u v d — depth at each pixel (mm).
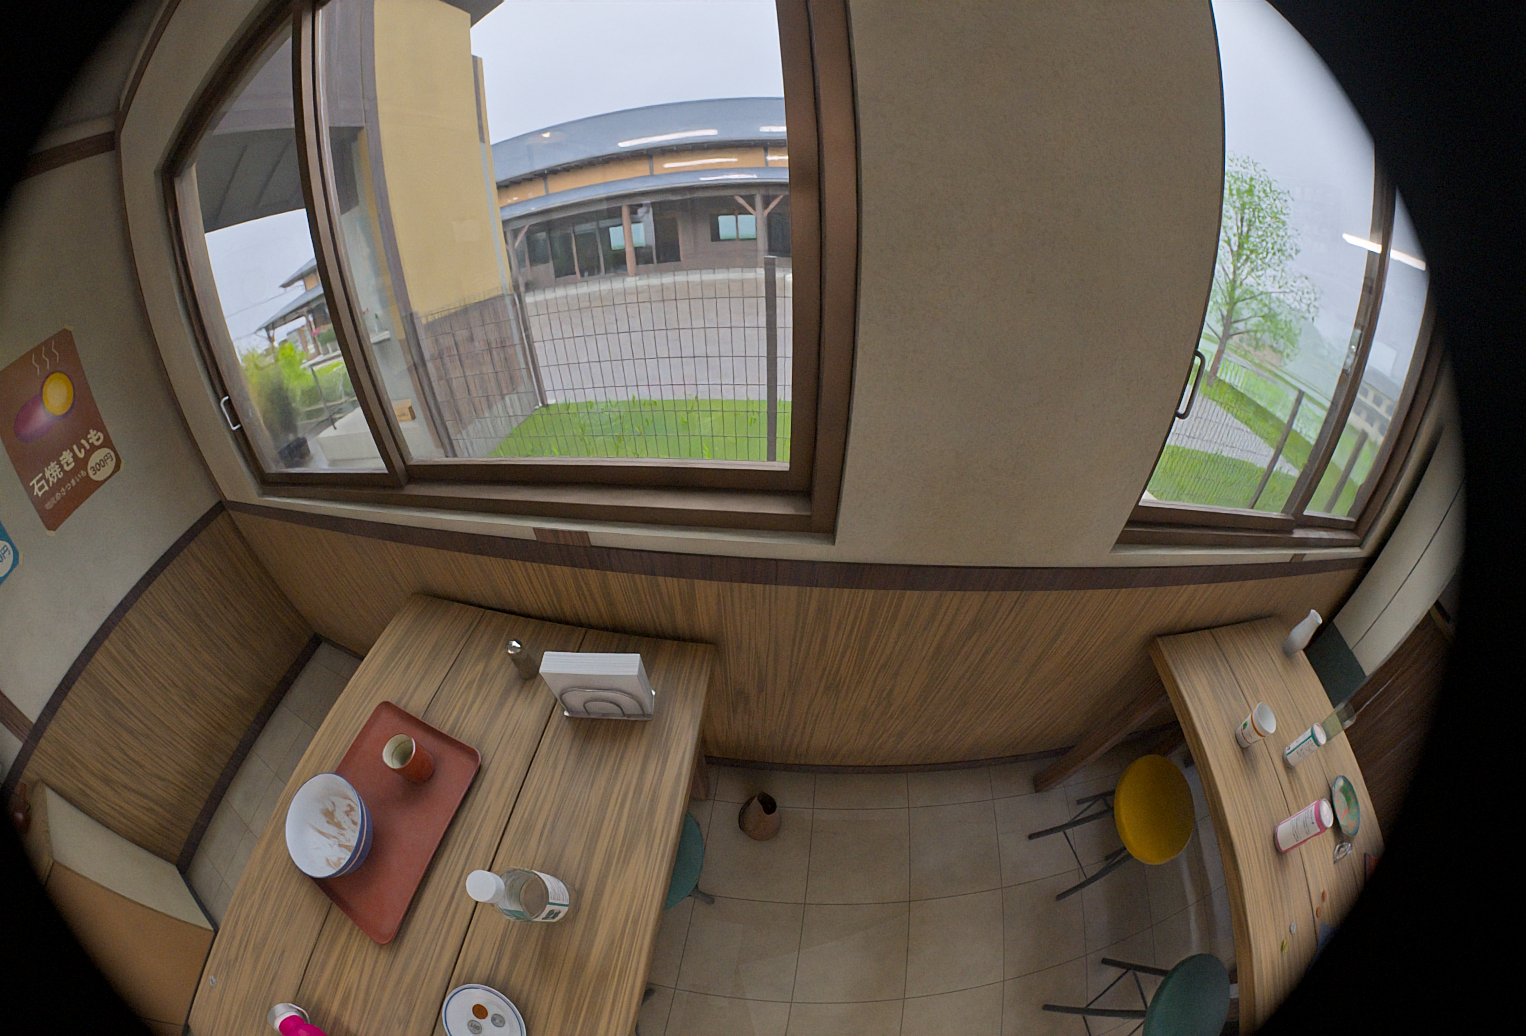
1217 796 242
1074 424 392
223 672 942
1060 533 486
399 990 209
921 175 288
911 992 503
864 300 380
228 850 567
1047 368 366
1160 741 762
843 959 630
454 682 664
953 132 251
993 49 178
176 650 726
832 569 594
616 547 652
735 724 966
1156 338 292
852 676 763
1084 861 630
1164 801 433
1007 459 444
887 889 774
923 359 402
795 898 801
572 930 341
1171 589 491
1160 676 502
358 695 617
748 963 657
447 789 491
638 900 382
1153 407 340
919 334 387
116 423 477
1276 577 378
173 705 649
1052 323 335
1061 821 769
